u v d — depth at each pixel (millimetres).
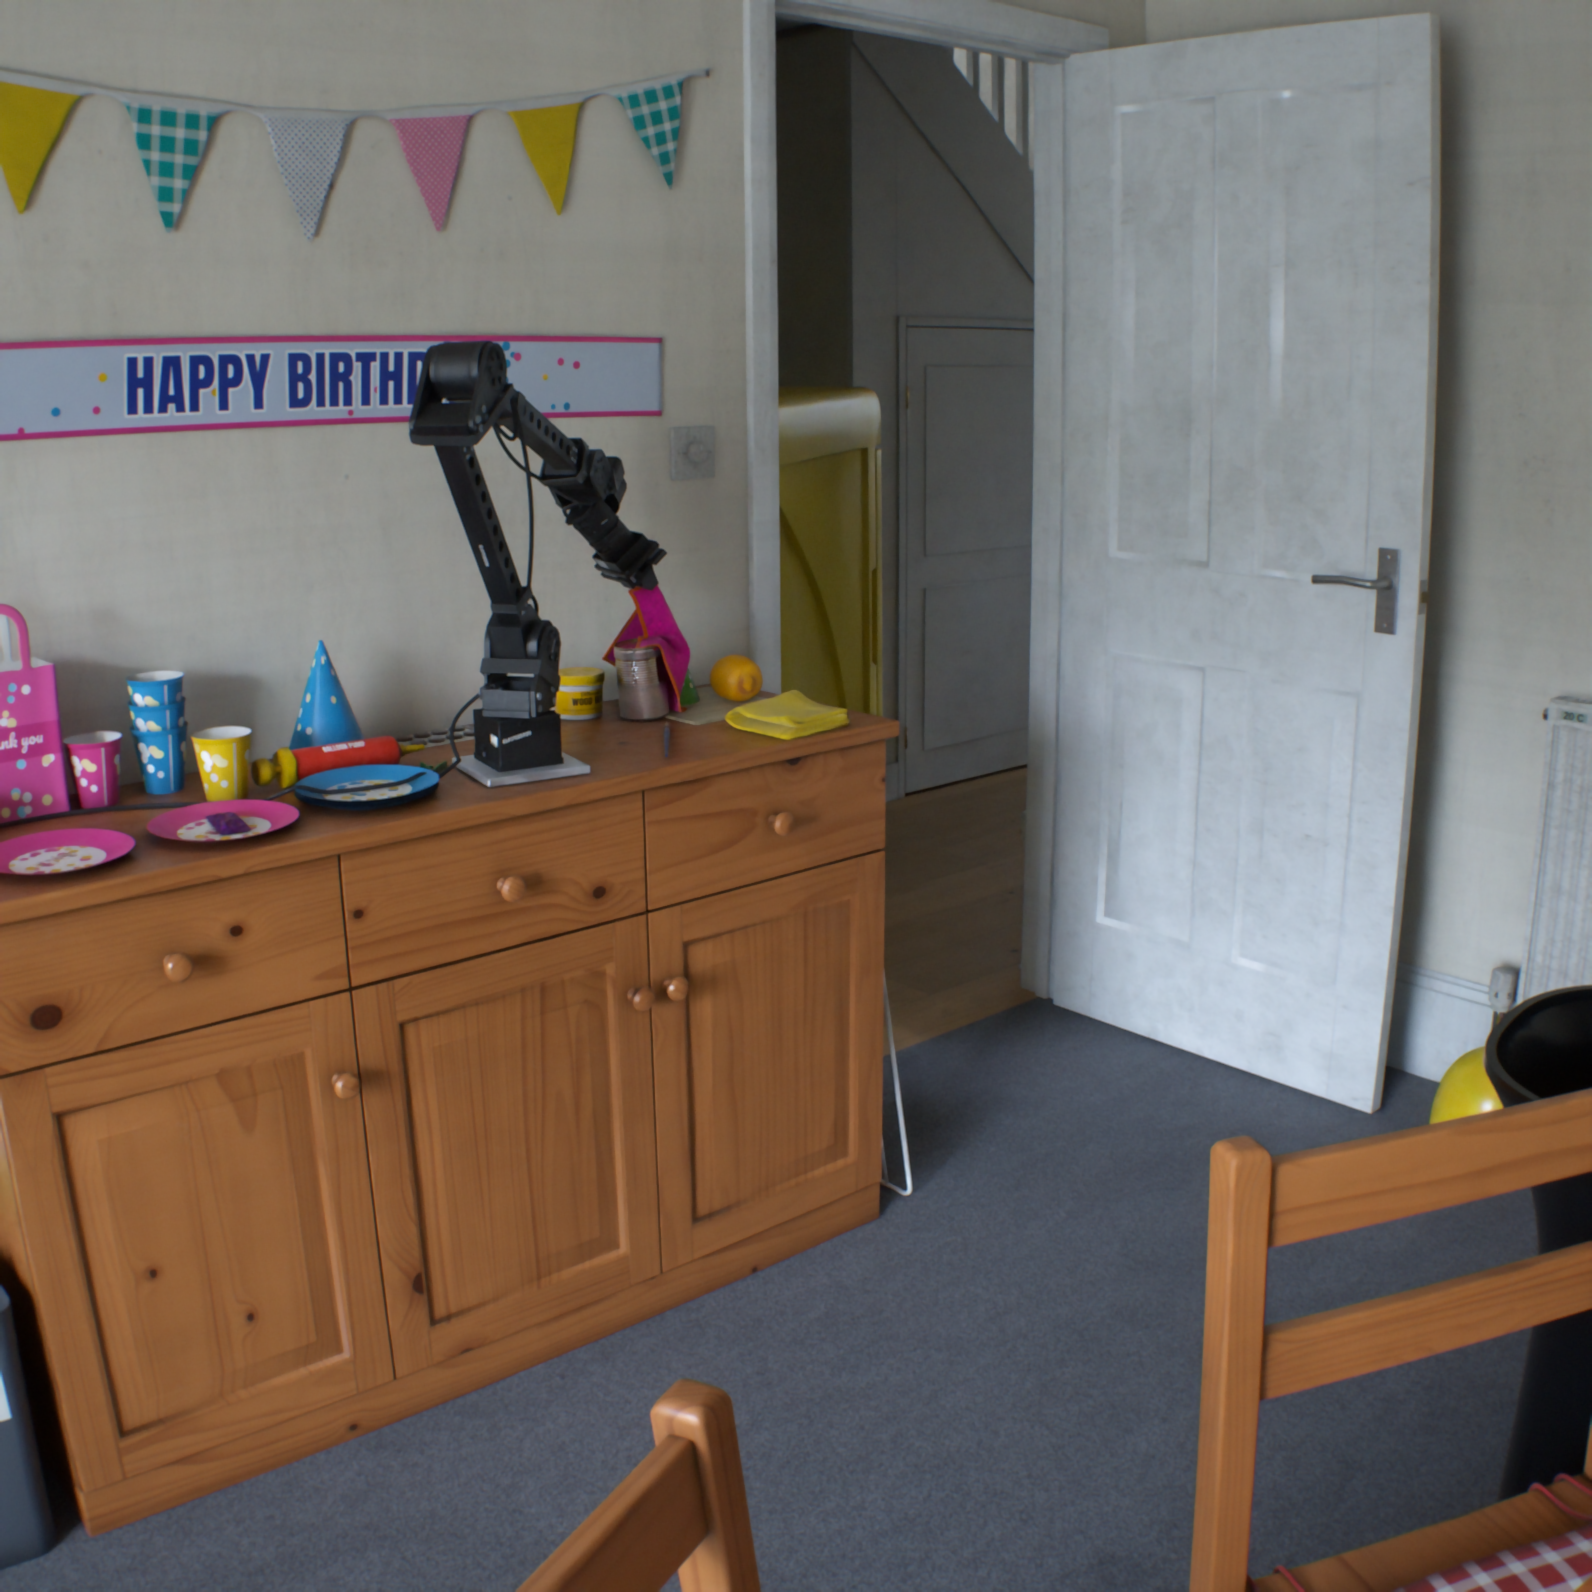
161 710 2044
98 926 1734
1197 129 2915
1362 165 2681
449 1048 2067
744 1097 2419
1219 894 3173
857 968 2526
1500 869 2972
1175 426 3077
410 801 2037
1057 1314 2379
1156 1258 2526
